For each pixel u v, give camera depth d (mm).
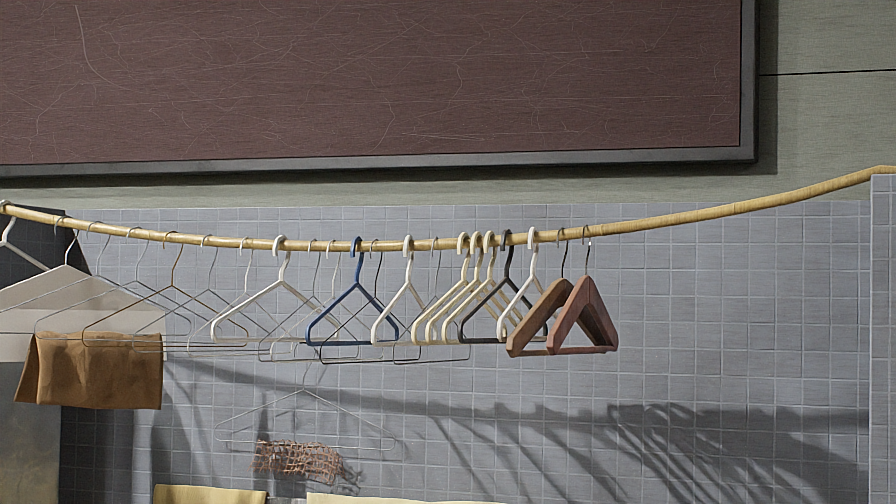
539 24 3172
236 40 3448
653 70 3074
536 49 3172
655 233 2722
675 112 3052
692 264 2694
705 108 3029
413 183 3322
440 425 2861
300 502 2936
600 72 3116
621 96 3097
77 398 2648
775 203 2259
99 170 3576
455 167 3242
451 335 2862
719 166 3067
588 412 2753
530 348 2801
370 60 3317
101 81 3582
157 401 2767
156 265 3117
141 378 2747
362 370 2928
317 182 3412
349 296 2947
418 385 2882
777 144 3025
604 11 3120
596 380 2750
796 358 2617
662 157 3062
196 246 3083
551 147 3148
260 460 3003
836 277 2598
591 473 2745
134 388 2733
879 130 2952
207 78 3472
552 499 2770
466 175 3276
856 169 2964
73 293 2750
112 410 3140
